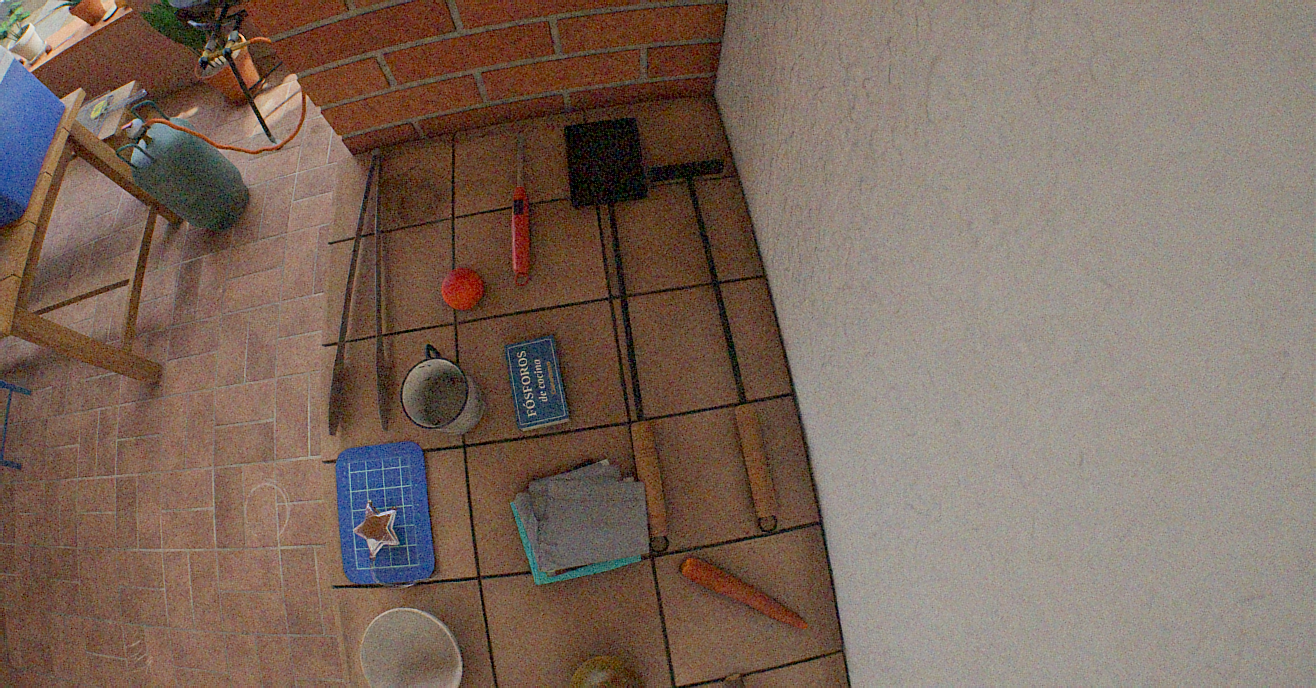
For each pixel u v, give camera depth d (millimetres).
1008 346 261
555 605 589
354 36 571
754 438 626
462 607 585
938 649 356
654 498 604
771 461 643
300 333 1628
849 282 463
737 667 567
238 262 1710
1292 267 98
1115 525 188
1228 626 119
